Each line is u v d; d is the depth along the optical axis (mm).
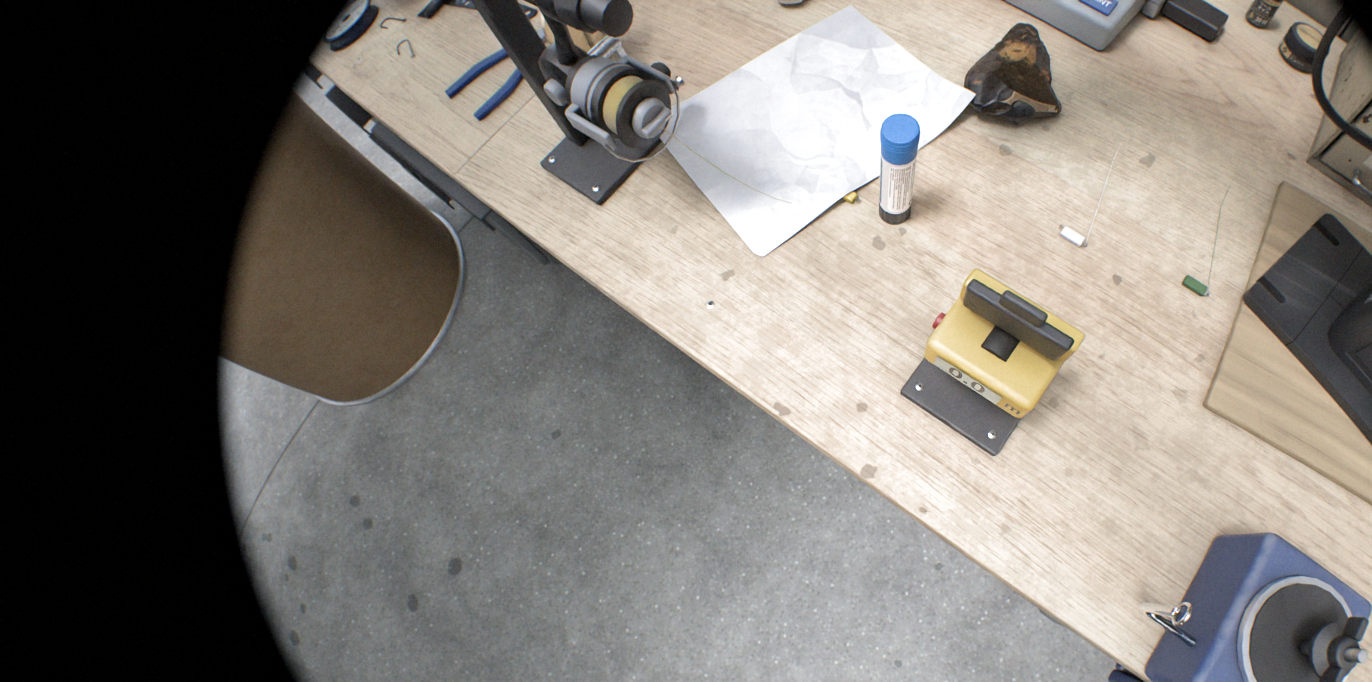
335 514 1132
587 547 1092
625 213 447
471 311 1265
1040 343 278
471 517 1119
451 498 1133
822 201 434
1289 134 445
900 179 377
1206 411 377
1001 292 298
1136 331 397
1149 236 419
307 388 1084
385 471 1158
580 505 1117
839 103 468
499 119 488
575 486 1130
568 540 1097
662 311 419
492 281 1286
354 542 1112
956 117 448
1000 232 425
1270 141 443
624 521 1104
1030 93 435
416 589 1077
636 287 426
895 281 417
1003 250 421
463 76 499
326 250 898
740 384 399
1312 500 354
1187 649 298
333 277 930
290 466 1172
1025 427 380
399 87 516
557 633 1044
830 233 432
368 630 1053
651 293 424
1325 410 363
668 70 421
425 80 515
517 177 465
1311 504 353
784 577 1059
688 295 422
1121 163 440
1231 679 271
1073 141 448
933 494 370
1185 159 439
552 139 476
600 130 335
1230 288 403
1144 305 402
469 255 1313
